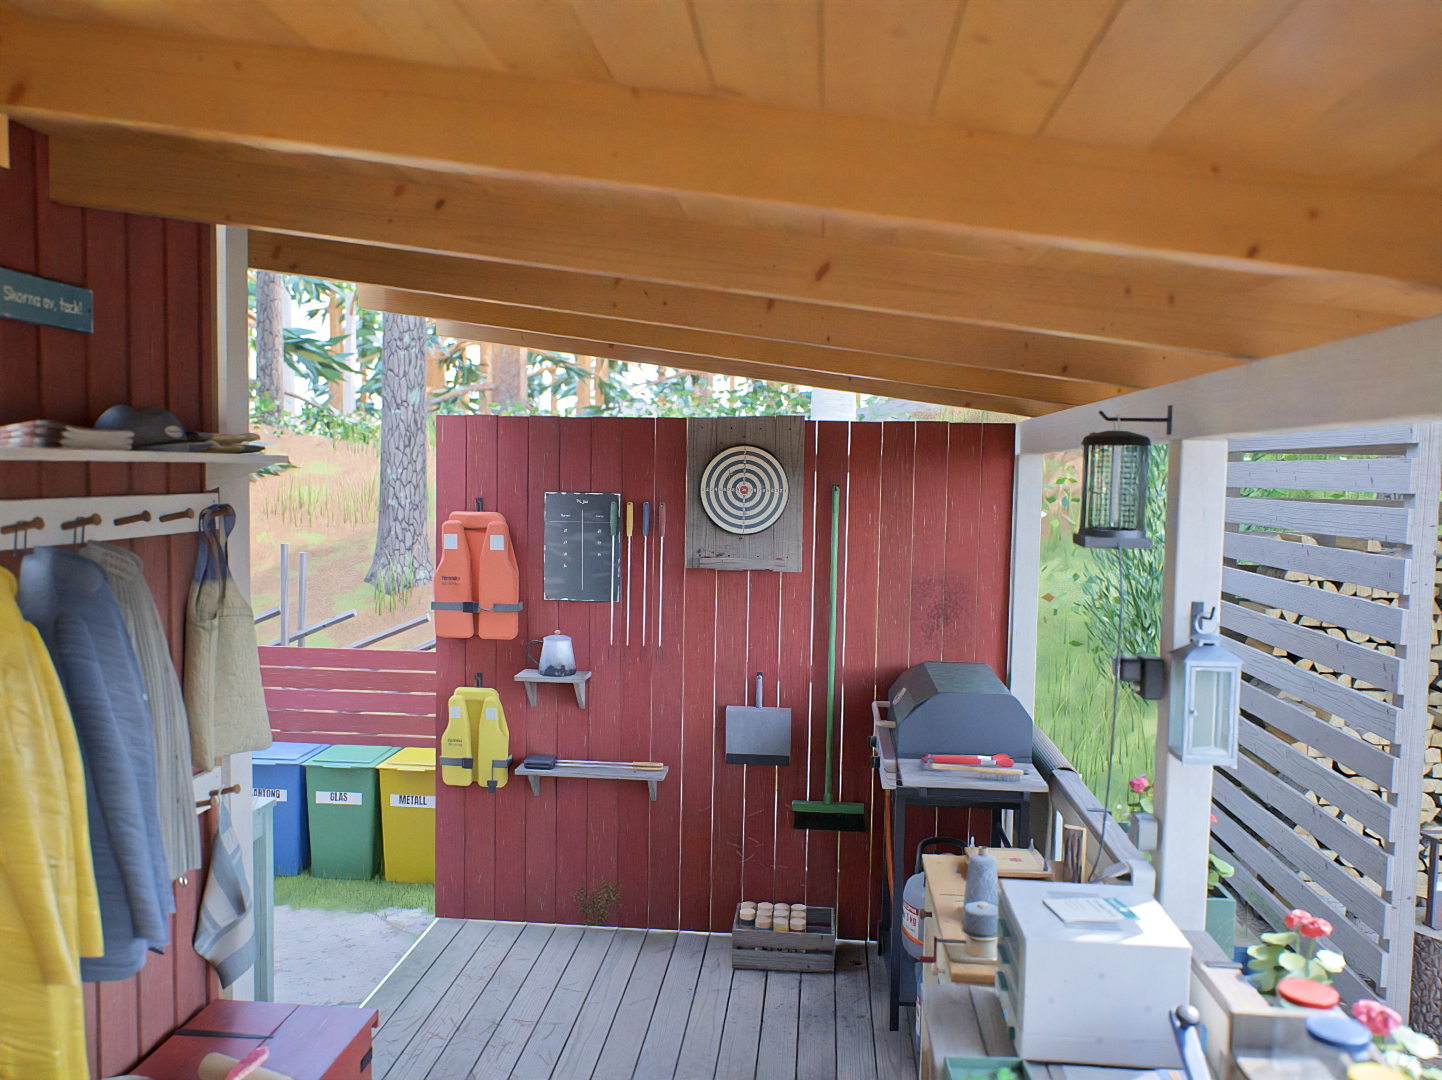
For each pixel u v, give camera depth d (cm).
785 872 452.4
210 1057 250.8
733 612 447.6
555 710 456.5
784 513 441.6
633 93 140.2
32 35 146.5
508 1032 375.8
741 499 439.8
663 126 140.1
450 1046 366.1
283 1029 275.3
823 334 289.1
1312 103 112.8
